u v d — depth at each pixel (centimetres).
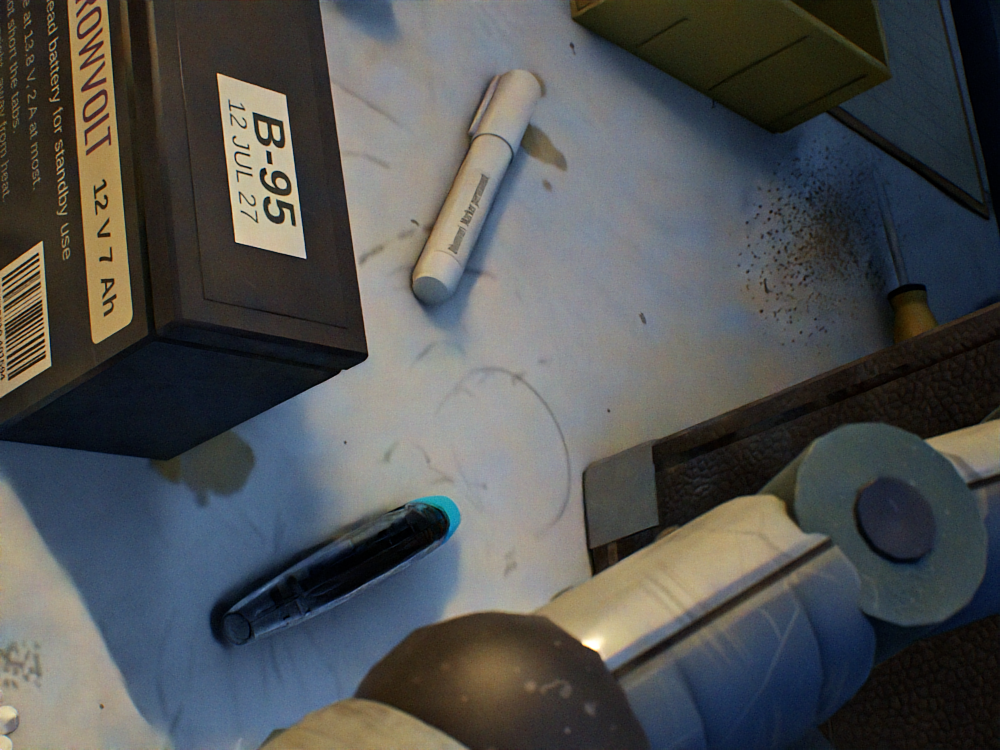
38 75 47.1
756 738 11.5
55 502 47.4
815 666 11.7
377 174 63.2
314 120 46.8
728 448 61.1
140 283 42.0
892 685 53.2
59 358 44.1
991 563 12.8
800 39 80.1
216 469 52.3
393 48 66.6
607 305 71.4
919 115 103.5
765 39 79.9
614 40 79.1
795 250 85.7
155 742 47.1
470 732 10.3
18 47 48.1
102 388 44.0
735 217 82.3
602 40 78.8
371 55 65.4
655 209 77.0
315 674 52.4
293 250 44.4
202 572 50.5
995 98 113.9
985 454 13.2
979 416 54.0
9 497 46.3
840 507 12.3
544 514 63.4
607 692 10.8
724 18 78.0
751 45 80.3
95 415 45.9
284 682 51.3
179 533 50.4
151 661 48.0
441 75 68.4
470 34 70.9
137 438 48.4
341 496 55.9
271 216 44.2
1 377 46.1
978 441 13.3
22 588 45.6
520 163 70.3
